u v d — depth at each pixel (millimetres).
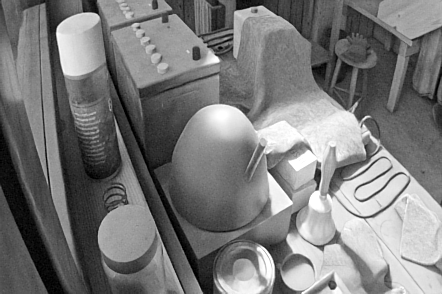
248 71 987
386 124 2389
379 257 553
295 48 947
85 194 500
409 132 2328
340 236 597
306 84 958
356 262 549
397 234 622
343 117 792
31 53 582
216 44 1154
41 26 671
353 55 2003
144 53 690
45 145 403
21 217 148
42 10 743
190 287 451
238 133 528
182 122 688
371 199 688
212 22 2447
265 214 566
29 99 473
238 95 934
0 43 134
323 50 2561
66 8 923
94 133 475
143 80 617
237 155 517
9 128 129
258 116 863
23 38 634
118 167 534
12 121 136
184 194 538
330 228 621
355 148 754
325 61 2457
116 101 751
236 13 1009
